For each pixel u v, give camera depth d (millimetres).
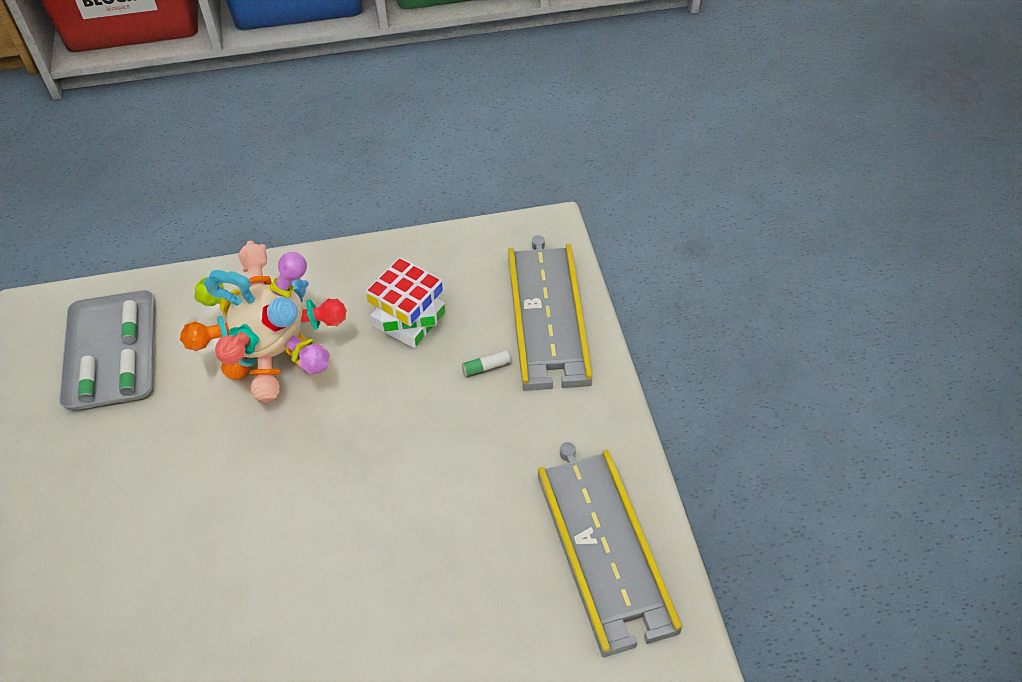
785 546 1431
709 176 1904
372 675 807
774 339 1661
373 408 967
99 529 891
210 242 1815
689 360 1636
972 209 1841
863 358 1634
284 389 982
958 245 1786
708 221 1831
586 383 975
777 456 1522
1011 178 1890
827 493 1482
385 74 2108
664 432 1552
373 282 992
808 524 1452
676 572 858
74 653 821
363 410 965
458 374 990
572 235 1105
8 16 2009
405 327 998
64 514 900
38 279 1765
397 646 821
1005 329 1667
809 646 1341
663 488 909
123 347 1013
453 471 922
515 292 1032
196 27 2080
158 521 895
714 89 2063
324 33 2088
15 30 2036
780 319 1687
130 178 1922
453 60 2135
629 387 978
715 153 1943
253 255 953
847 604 1376
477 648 820
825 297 1715
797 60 2119
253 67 2129
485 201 1870
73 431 955
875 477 1498
